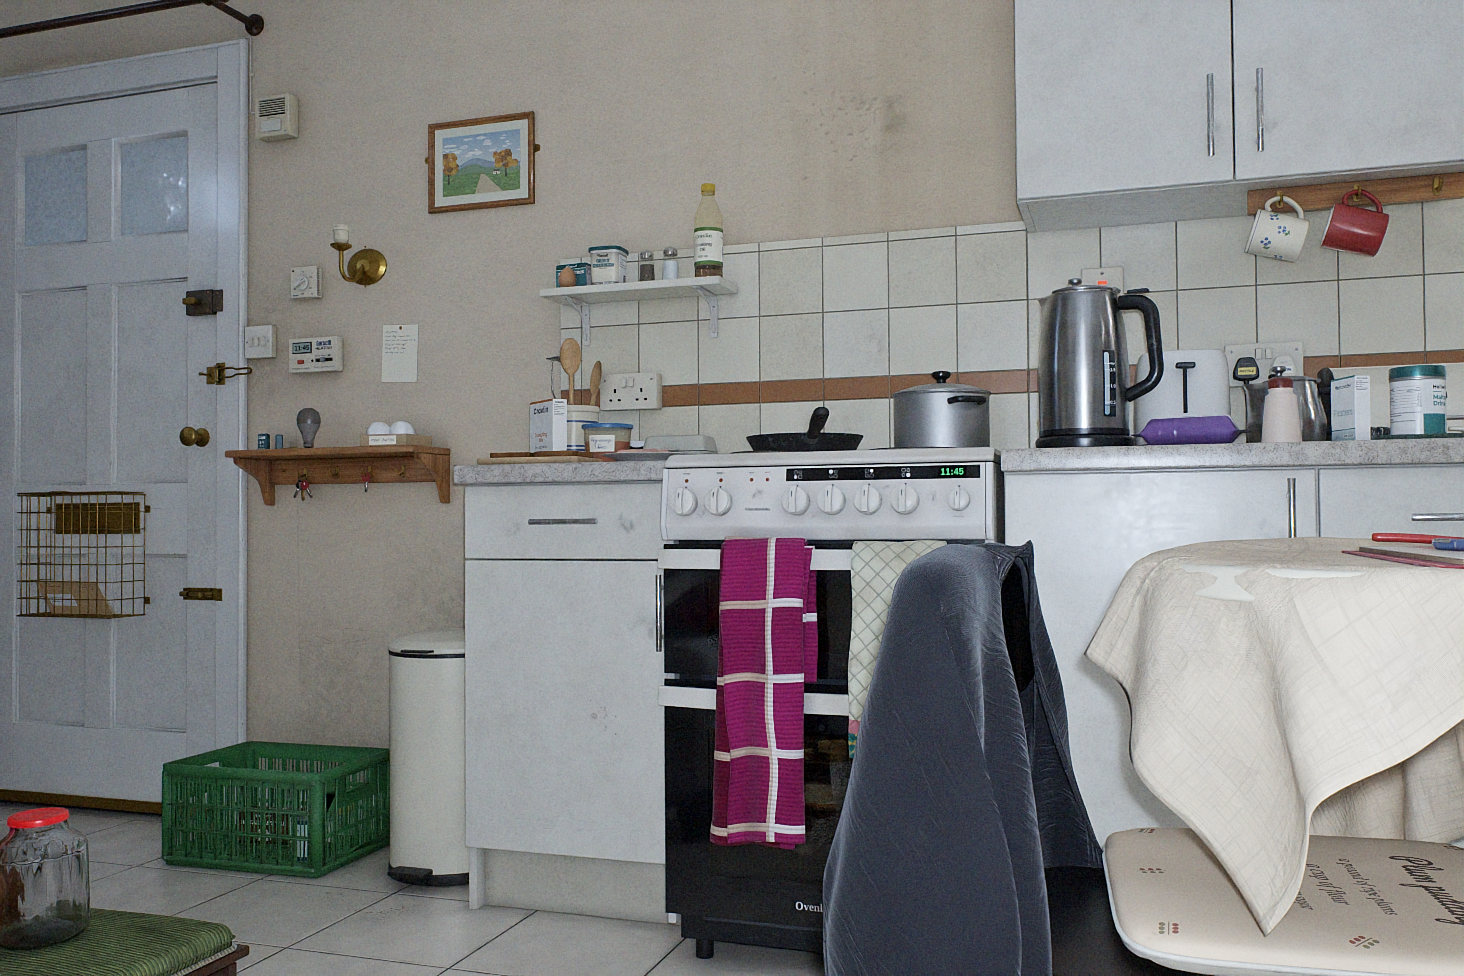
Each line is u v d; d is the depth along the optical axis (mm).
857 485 2107
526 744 2489
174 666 3370
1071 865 1300
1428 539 1163
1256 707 937
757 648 2072
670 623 2217
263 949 2311
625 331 2930
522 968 2204
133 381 3436
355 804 2914
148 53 3423
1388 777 1470
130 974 1458
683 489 2178
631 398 2879
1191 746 992
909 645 995
